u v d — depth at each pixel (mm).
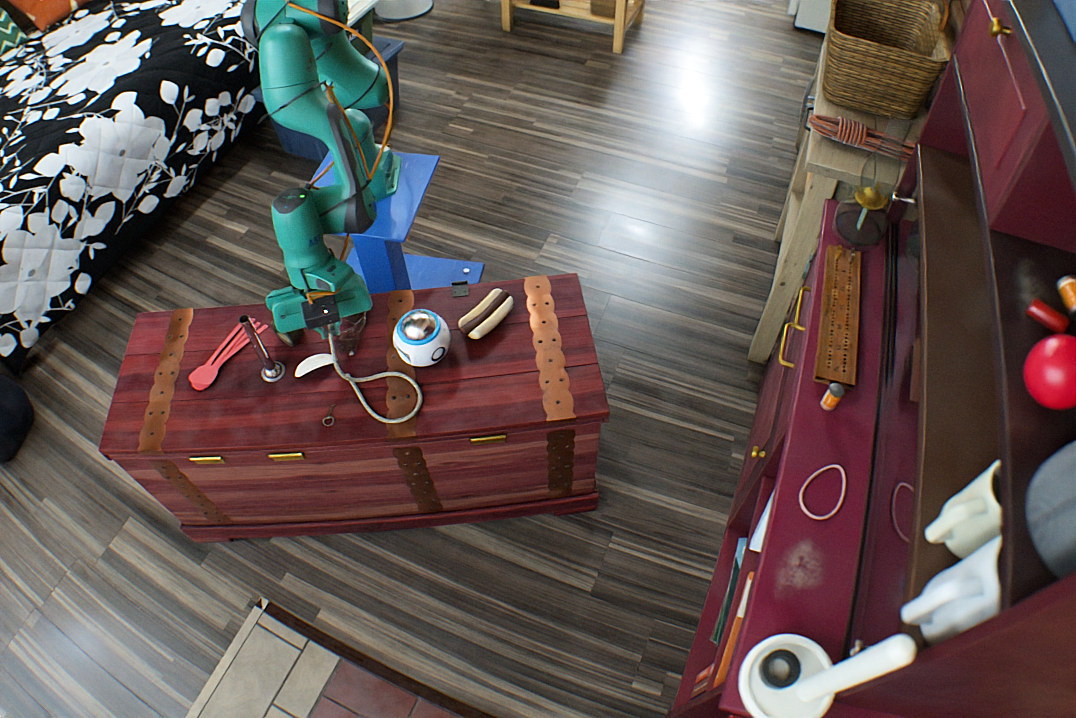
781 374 1459
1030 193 686
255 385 1293
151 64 2142
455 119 2906
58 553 1380
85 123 1880
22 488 1500
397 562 1496
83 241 1900
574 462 1423
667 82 3175
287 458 1229
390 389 1308
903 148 1447
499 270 2252
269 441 1198
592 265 2280
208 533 1433
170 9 2519
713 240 2381
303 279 1165
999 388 579
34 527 1420
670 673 1308
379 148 1721
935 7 1662
